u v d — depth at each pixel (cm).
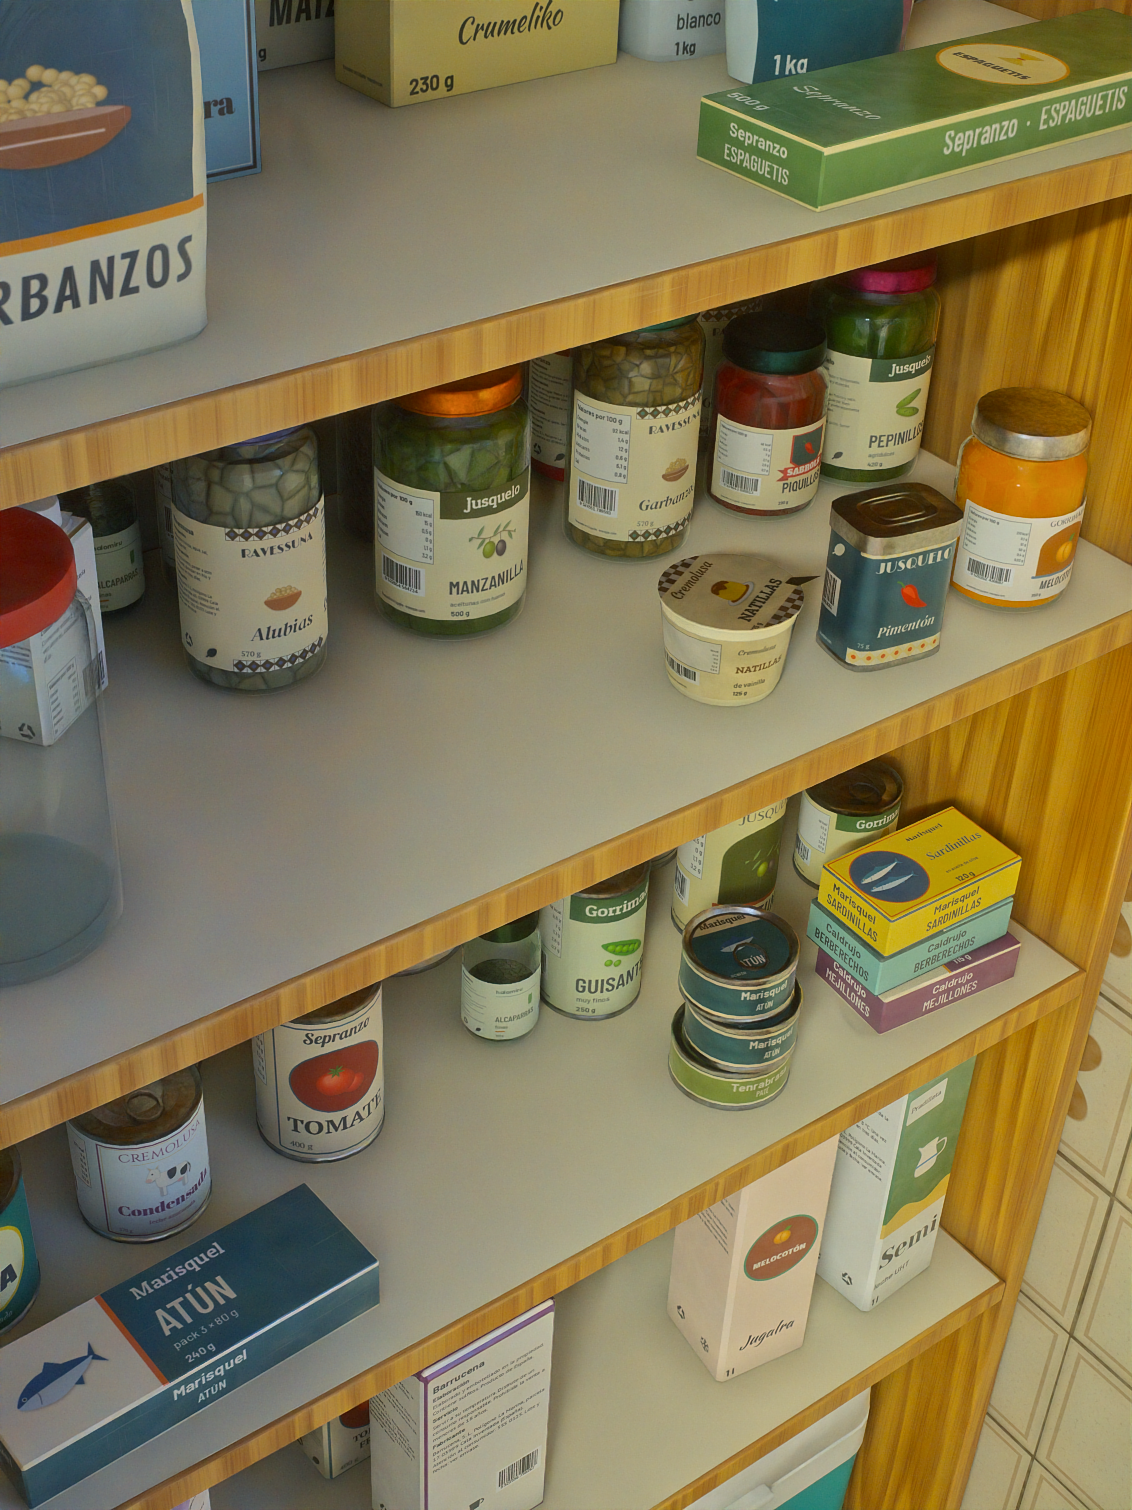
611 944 119.9
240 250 77.1
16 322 65.6
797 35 93.2
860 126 83.1
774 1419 135.9
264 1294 101.3
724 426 114.0
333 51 96.3
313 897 88.3
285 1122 111.7
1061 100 88.9
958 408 121.7
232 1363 99.2
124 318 68.0
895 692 102.9
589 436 108.2
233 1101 116.6
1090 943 127.6
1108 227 108.1
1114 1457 149.1
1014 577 107.8
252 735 97.8
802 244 80.3
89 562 95.6
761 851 124.8
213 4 78.7
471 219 80.4
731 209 82.4
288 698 100.5
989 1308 148.9
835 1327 142.3
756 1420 135.7
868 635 103.0
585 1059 120.5
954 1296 144.8
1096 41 94.5
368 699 100.6
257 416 68.6
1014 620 109.0
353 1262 103.1
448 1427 117.8
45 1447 93.5
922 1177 138.0
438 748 97.5
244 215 79.9
